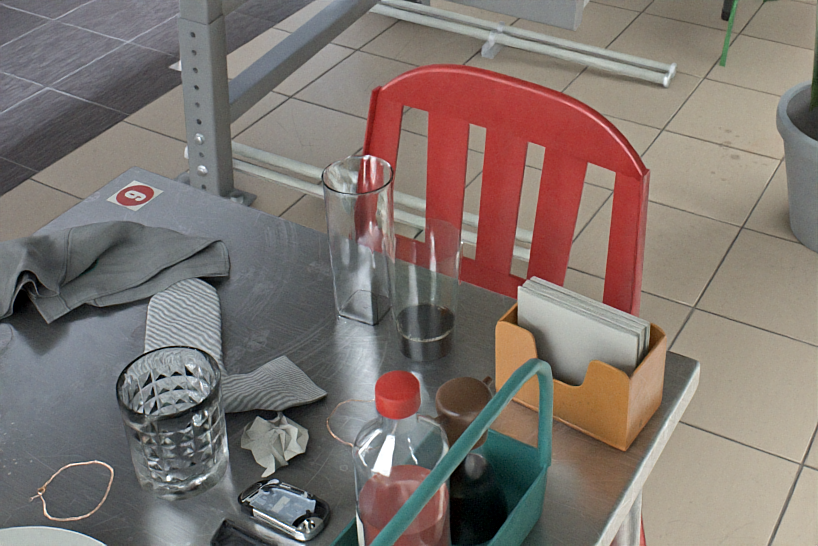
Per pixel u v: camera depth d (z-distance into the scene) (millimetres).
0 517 906
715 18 3475
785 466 1922
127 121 2925
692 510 1841
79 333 1106
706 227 2534
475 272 1479
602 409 973
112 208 1294
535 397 1014
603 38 3354
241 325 1121
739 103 3020
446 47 3300
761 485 1886
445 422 845
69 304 1130
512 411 1021
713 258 2435
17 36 3348
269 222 1274
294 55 2768
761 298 2317
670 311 2283
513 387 806
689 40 3344
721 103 3020
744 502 1854
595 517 916
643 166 1329
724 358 2161
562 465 965
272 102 3016
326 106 3000
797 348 2184
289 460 967
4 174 2700
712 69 3188
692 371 1068
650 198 2633
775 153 2803
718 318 2264
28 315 1128
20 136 2854
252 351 1088
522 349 1001
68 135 2860
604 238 2498
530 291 1007
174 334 1096
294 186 2567
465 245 2475
